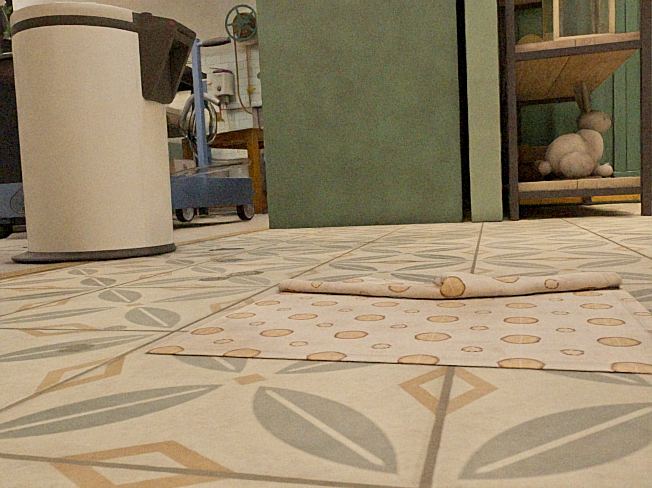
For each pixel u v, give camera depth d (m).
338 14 1.652
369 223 1.686
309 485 0.189
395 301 0.495
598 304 0.441
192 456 0.215
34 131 1.001
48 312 0.532
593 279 0.494
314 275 0.690
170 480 0.198
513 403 0.252
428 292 0.489
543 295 0.488
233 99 5.438
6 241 1.830
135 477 0.201
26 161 1.023
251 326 0.425
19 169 2.504
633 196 2.386
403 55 1.616
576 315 0.408
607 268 0.629
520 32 2.450
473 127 1.557
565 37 1.556
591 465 0.193
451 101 1.594
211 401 0.274
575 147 1.626
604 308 0.426
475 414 0.242
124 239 1.025
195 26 5.487
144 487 0.194
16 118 2.482
